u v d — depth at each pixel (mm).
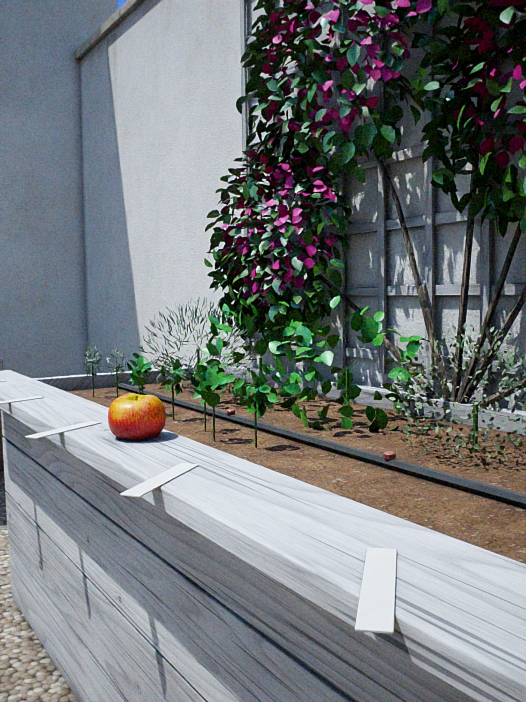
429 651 389
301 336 1318
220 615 821
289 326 1569
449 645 376
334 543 534
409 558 500
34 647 1593
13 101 3162
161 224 2612
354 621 445
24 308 3252
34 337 3285
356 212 1665
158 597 981
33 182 3236
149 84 2639
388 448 1142
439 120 1263
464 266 1333
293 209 1651
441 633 387
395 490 900
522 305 1234
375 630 390
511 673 343
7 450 1785
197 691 898
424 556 503
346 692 620
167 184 2548
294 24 1593
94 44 3104
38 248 3269
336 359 1763
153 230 2677
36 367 3299
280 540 542
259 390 1132
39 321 3293
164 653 975
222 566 810
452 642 377
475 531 739
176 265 2521
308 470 1009
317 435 1256
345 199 1697
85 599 1283
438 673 383
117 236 3003
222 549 807
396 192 1546
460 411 1347
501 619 402
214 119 2225
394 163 1545
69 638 1397
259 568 543
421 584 454
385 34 1543
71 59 3291
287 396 1726
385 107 1558
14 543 1787
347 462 1053
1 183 3159
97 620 1229
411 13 1299
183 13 2369
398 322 1565
